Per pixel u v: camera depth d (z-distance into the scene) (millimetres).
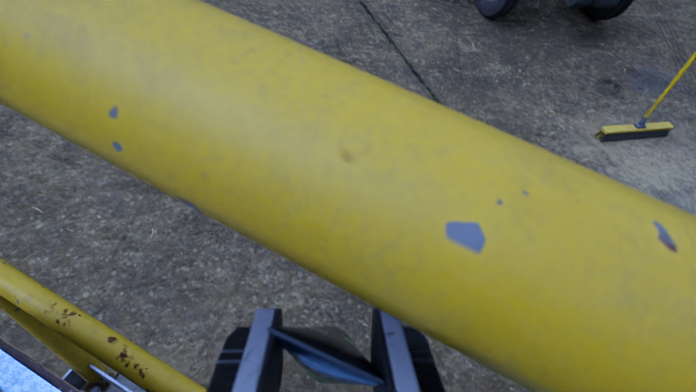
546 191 77
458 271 76
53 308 560
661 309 69
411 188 77
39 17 93
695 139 3121
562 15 4041
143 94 88
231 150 85
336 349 106
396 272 80
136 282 1858
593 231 73
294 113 83
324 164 80
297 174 82
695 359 68
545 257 73
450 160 78
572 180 80
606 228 74
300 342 98
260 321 115
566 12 4093
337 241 83
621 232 73
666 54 3869
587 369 74
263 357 100
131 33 90
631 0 3726
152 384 525
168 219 2073
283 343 105
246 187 85
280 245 92
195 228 2064
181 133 87
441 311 81
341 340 117
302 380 1711
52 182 2105
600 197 78
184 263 1945
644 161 2877
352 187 79
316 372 113
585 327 72
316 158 80
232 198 89
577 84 3341
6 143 2208
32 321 750
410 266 78
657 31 4134
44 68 94
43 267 1838
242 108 84
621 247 72
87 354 948
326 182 80
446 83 3093
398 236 78
